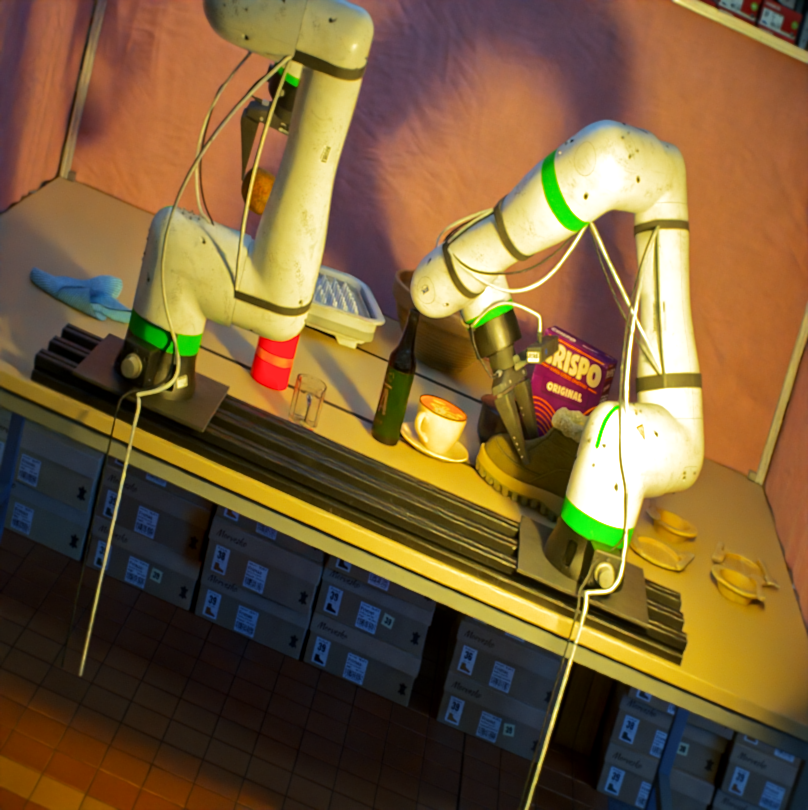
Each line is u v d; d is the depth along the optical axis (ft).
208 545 15.236
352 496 9.872
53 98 13.157
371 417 11.665
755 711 9.866
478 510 10.436
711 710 9.923
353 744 14.563
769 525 13.028
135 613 15.090
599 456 9.852
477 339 11.233
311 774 13.867
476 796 14.582
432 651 16.758
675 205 10.395
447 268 10.713
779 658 10.636
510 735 15.495
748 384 13.834
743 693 9.917
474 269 10.621
